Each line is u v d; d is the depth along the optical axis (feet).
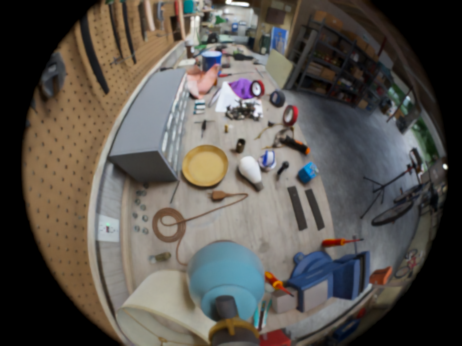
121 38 0.549
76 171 0.445
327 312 1.995
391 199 4.667
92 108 0.556
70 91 0.273
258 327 0.595
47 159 0.177
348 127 7.116
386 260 2.649
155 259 0.836
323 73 6.589
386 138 8.219
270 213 1.277
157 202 1.214
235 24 16.647
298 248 1.108
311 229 1.208
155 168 1.071
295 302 0.577
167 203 1.225
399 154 7.651
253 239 1.144
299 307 0.529
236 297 0.292
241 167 1.332
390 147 7.599
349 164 5.498
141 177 1.191
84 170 0.529
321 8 2.752
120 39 0.544
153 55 1.369
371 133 7.635
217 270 0.420
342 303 2.074
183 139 1.607
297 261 1.008
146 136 0.907
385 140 7.912
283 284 0.914
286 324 0.616
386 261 2.611
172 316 0.323
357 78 6.146
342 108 8.355
